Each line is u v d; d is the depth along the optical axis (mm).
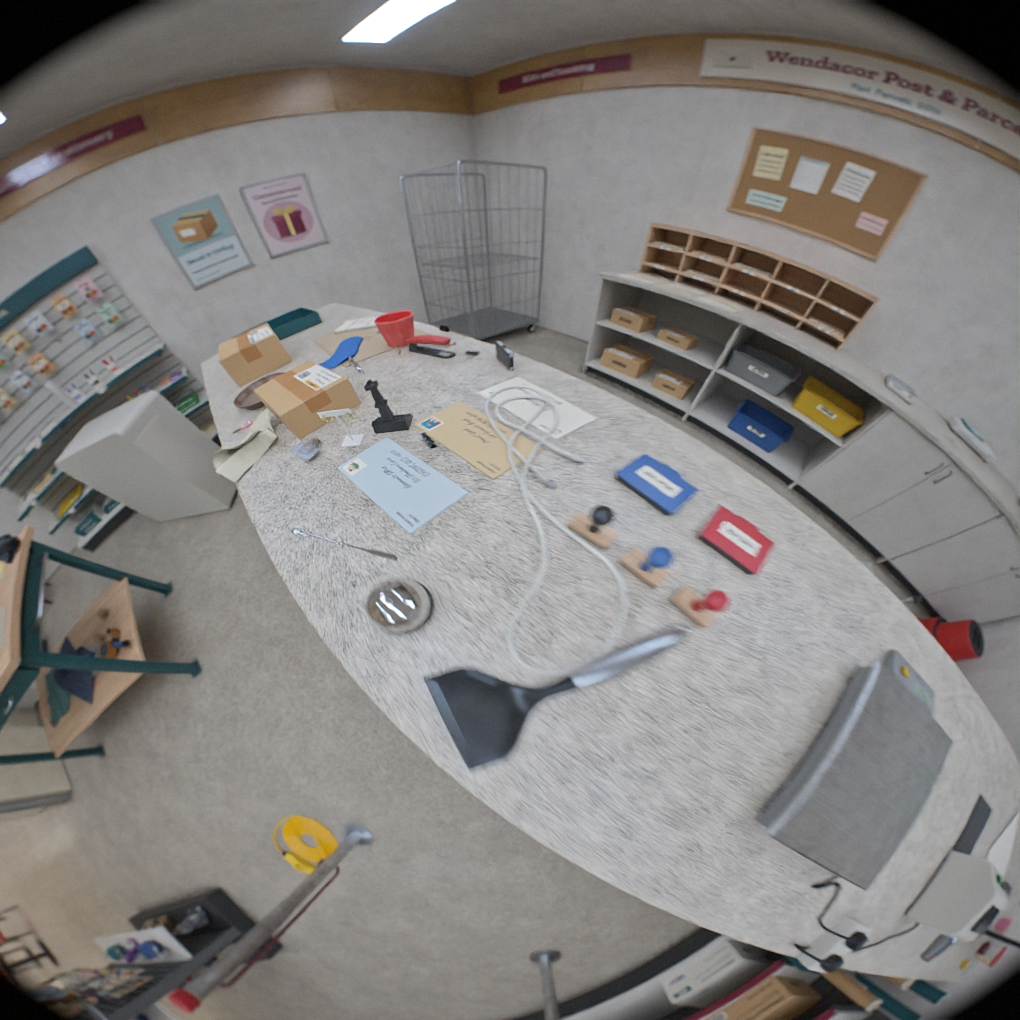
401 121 656
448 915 514
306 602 365
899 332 705
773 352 1378
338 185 977
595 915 500
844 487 1217
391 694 309
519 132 831
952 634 719
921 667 259
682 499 418
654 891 159
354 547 403
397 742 963
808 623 329
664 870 176
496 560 394
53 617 1078
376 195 1184
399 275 1956
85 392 937
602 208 1219
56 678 631
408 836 741
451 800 840
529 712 292
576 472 464
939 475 721
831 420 1106
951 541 780
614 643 337
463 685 303
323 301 1772
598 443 497
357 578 383
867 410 1018
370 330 789
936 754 142
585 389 579
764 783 224
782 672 299
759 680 298
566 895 577
